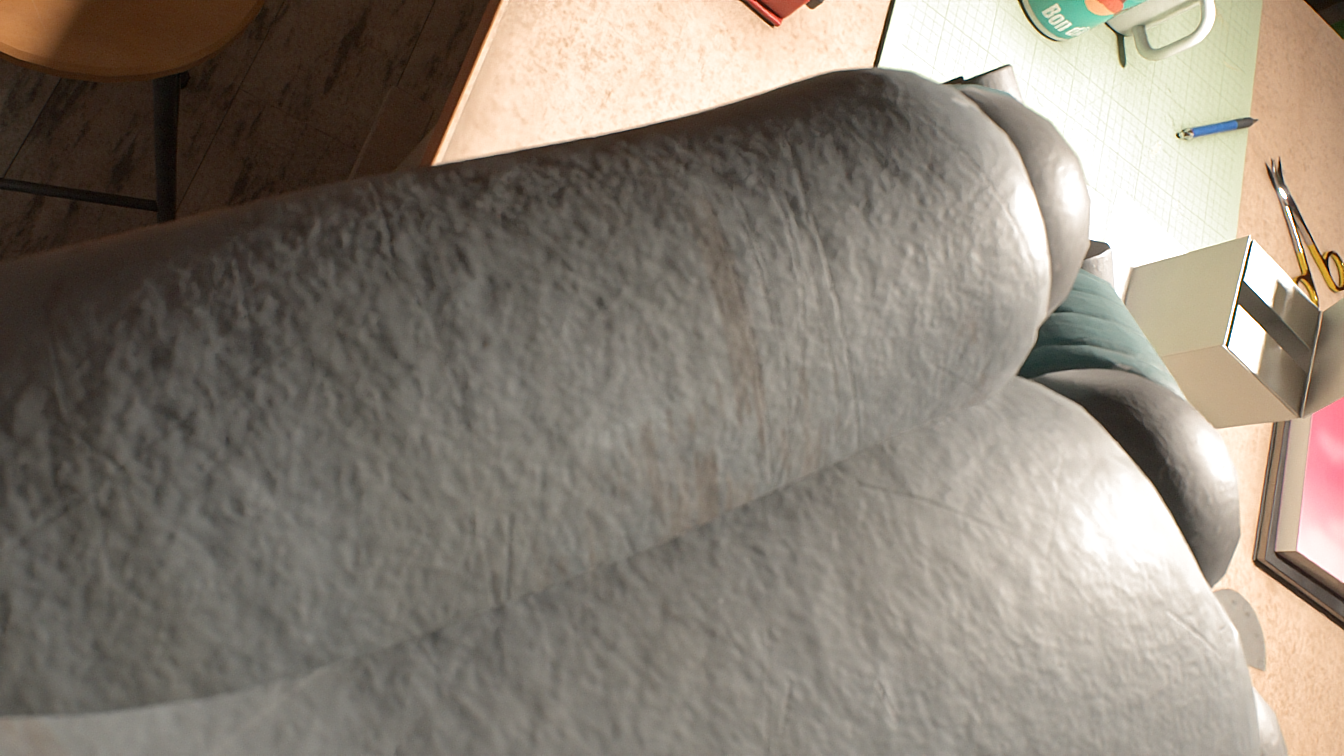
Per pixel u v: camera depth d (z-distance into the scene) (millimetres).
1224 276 825
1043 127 54
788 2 725
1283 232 1065
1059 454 52
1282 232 1064
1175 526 55
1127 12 930
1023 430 52
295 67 1538
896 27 806
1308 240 1080
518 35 638
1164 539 54
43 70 812
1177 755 51
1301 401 833
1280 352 826
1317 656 979
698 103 701
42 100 1358
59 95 1370
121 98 1408
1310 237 1078
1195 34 891
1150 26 943
